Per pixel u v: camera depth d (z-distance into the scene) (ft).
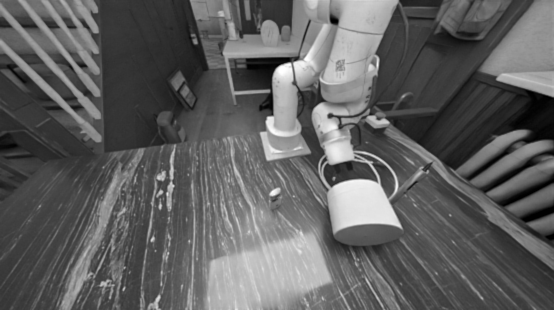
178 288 0.983
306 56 1.556
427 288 1.021
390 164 1.843
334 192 1.175
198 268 1.061
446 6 2.437
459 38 2.466
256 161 1.811
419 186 1.621
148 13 5.448
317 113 1.266
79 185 1.505
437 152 3.270
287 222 1.307
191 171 1.673
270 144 1.933
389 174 1.728
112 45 3.764
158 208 1.361
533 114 2.101
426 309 0.948
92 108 3.112
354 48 0.850
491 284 1.046
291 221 1.314
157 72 5.564
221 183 1.573
